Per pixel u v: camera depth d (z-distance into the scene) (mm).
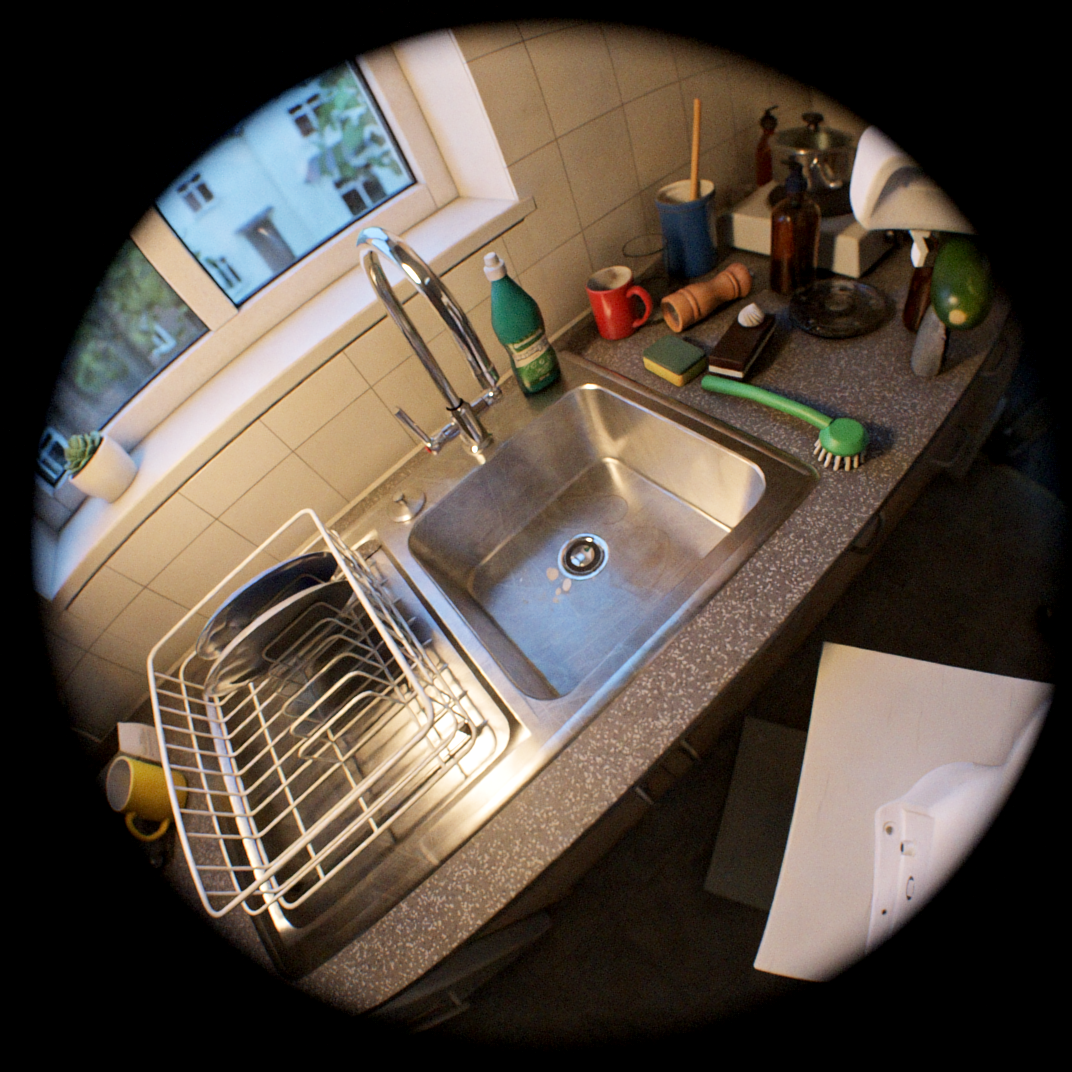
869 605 1254
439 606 588
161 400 631
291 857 348
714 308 716
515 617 732
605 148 676
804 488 515
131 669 639
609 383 716
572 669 658
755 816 1068
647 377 700
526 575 769
